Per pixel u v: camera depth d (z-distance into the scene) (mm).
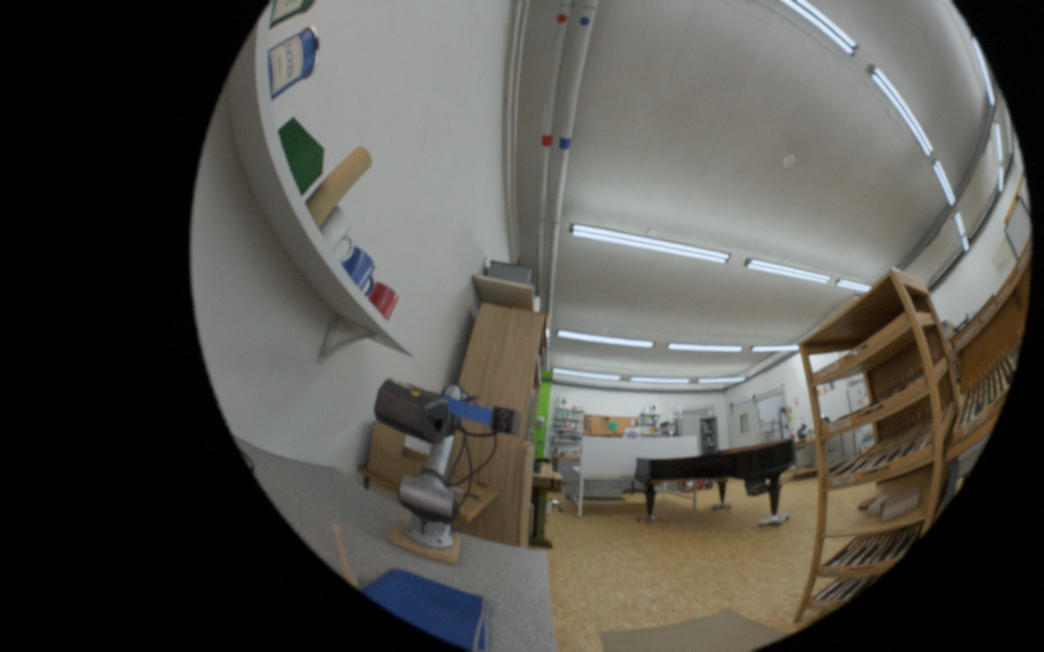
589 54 1379
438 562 132
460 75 796
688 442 3479
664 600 493
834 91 1280
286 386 174
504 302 1688
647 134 1805
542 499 1676
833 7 772
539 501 1654
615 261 2886
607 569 983
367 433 442
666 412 6286
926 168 1402
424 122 685
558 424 5582
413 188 732
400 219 690
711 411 6481
